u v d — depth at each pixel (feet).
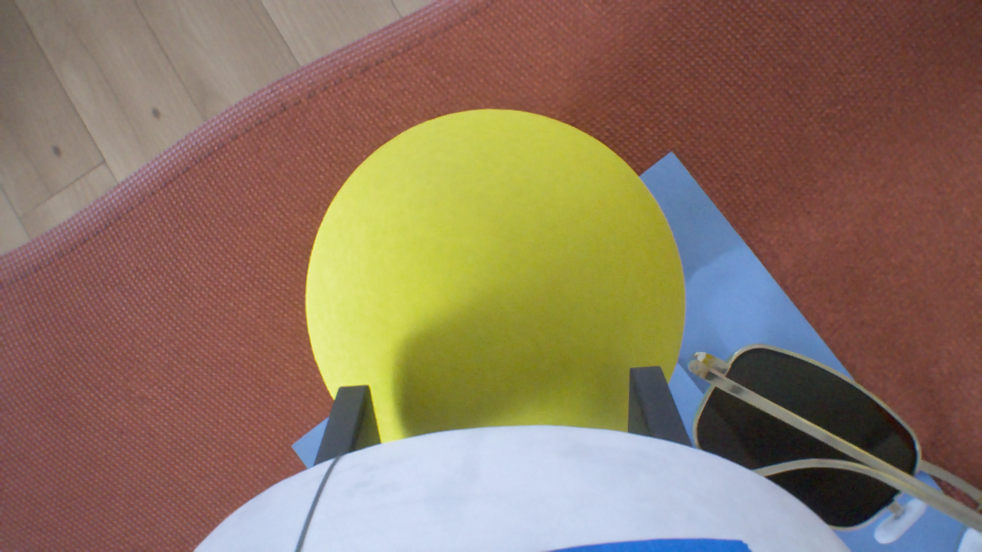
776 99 0.524
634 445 0.192
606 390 0.323
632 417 0.298
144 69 3.674
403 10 3.546
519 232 0.306
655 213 0.359
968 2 0.510
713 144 0.528
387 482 0.179
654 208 0.362
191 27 3.649
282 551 0.167
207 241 0.564
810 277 0.522
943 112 0.513
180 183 0.566
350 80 0.553
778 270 0.524
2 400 0.568
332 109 0.554
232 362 0.563
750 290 0.525
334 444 0.264
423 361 0.309
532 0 0.540
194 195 0.565
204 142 0.564
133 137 3.679
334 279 0.336
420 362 0.309
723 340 0.527
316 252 0.364
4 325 0.572
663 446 0.197
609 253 0.318
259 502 0.199
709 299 0.528
